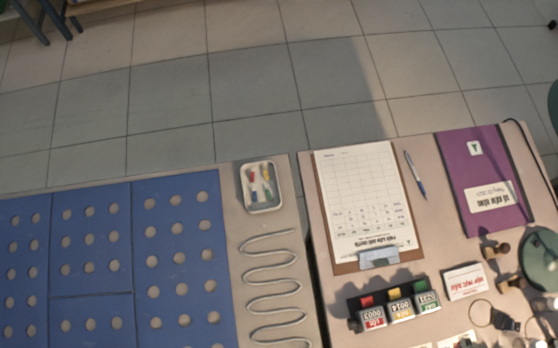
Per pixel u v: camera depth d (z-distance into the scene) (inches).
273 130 77.97
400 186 35.93
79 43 90.09
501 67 84.23
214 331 30.78
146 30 90.73
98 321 31.06
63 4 88.67
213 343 30.36
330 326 30.98
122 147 77.20
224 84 82.99
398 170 36.64
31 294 31.96
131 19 92.68
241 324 31.23
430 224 34.42
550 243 32.15
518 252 32.86
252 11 92.17
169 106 81.02
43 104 82.59
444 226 34.28
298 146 76.36
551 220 34.00
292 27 89.57
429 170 36.68
